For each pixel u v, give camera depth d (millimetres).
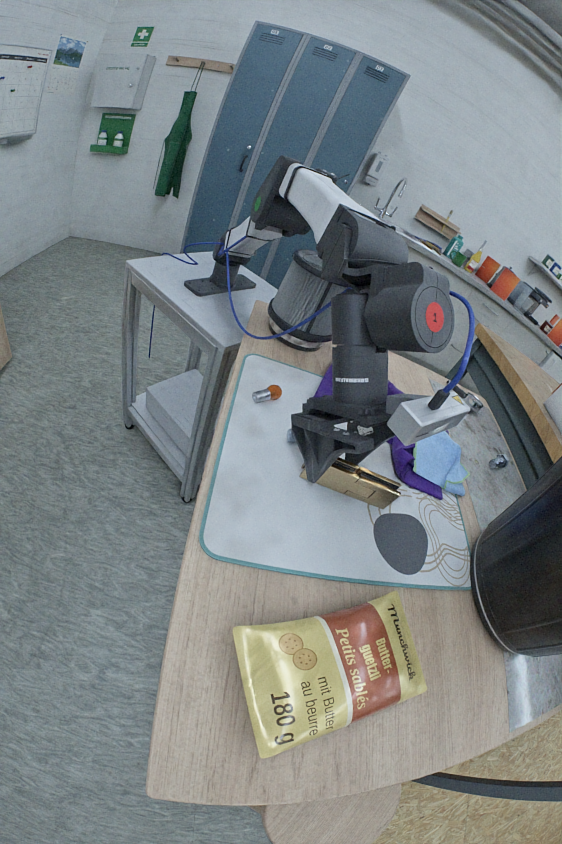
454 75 975
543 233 1727
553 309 2224
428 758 210
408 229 1992
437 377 746
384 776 192
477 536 444
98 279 1752
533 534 290
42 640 633
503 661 312
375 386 288
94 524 915
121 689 646
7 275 1481
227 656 239
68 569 794
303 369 536
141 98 1219
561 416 615
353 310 267
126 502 1006
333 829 284
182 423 989
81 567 816
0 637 573
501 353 802
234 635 233
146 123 1408
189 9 688
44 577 745
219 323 631
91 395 1210
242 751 186
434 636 313
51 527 844
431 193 1739
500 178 1504
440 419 229
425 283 202
